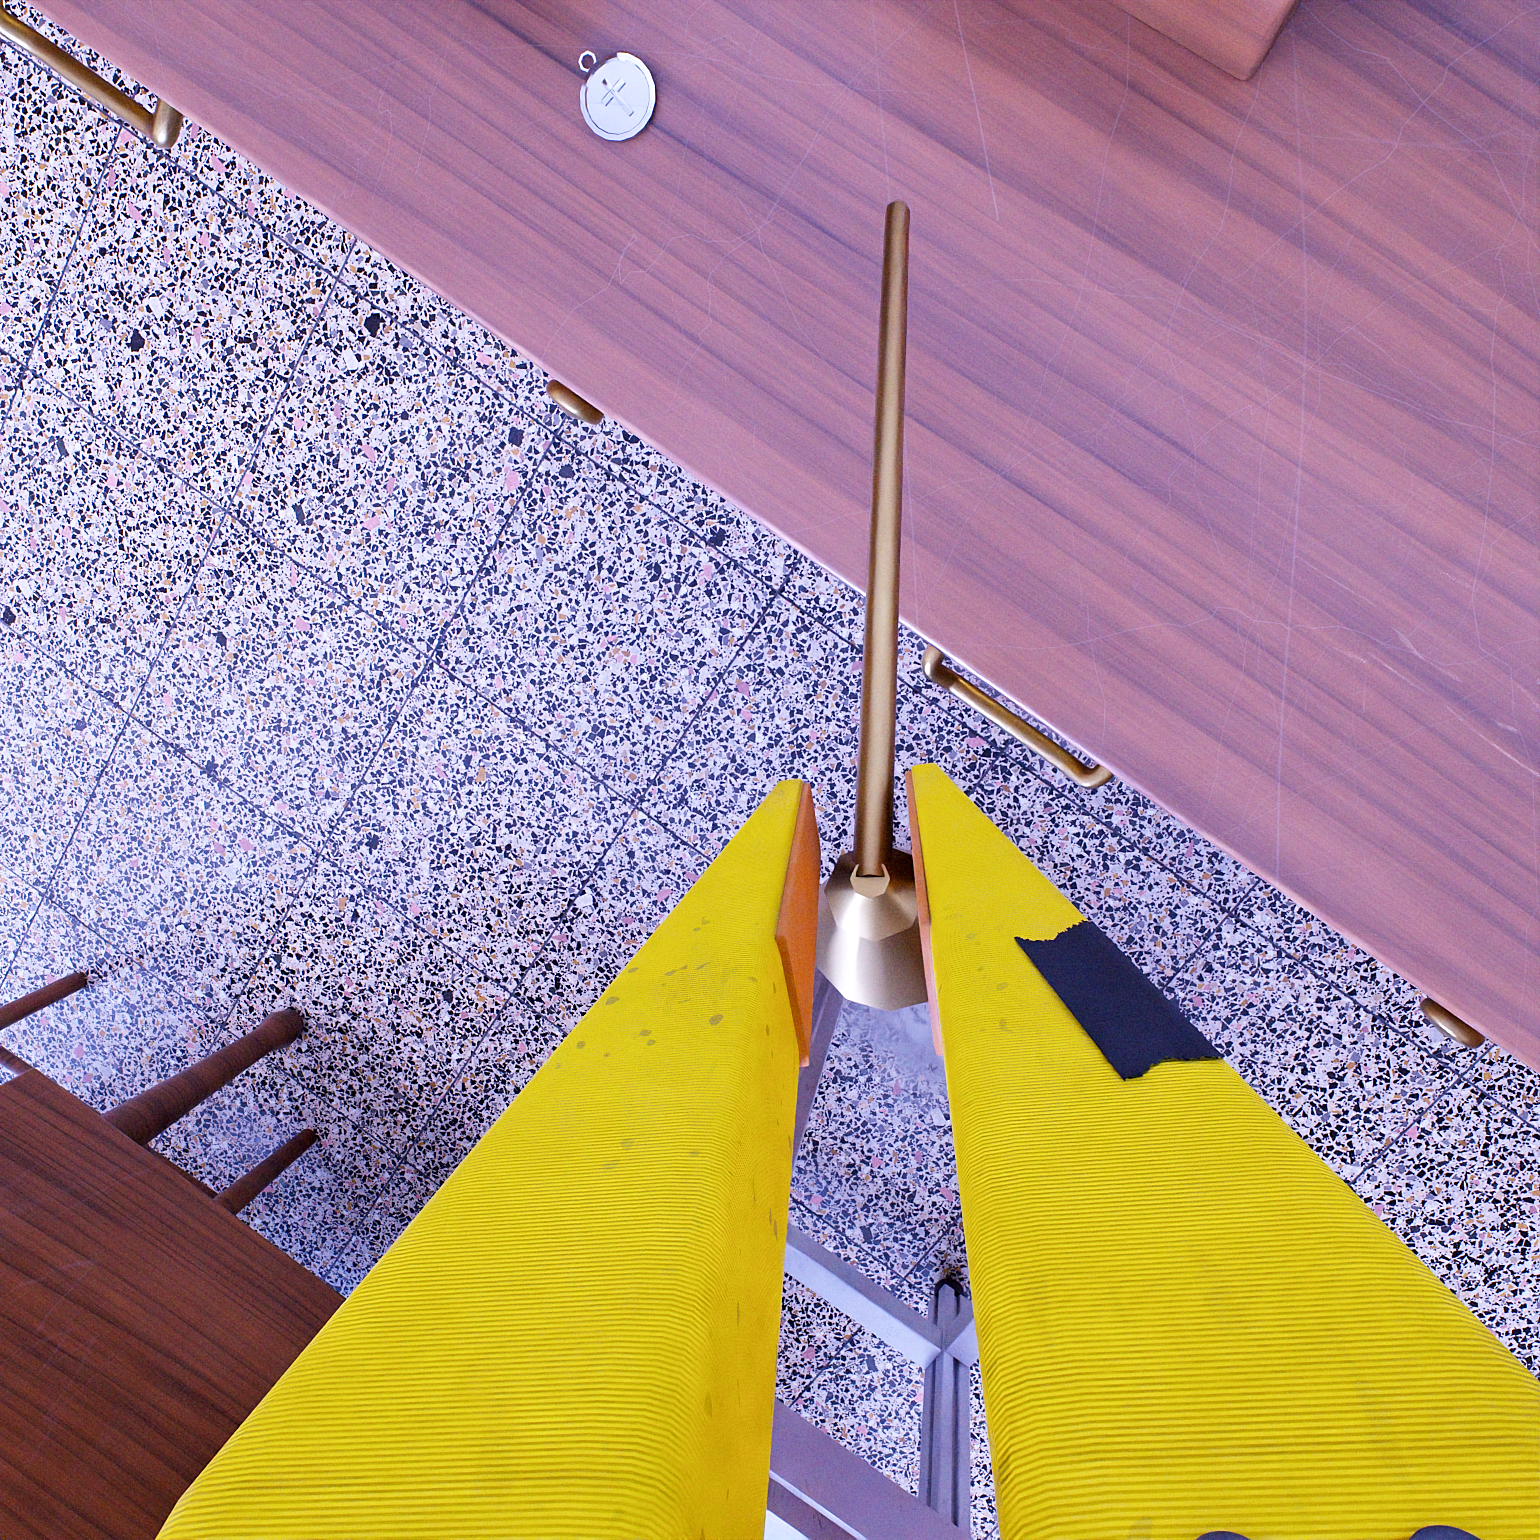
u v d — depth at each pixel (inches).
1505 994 12.05
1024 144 11.12
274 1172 53.00
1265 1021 46.14
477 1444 2.16
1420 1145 46.06
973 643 12.29
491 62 11.90
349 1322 2.55
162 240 47.69
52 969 57.41
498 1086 53.86
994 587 12.11
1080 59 10.87
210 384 48.72
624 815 49.50
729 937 4.21
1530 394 10.78
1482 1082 45.03
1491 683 11.40
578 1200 2.84
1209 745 12.05
